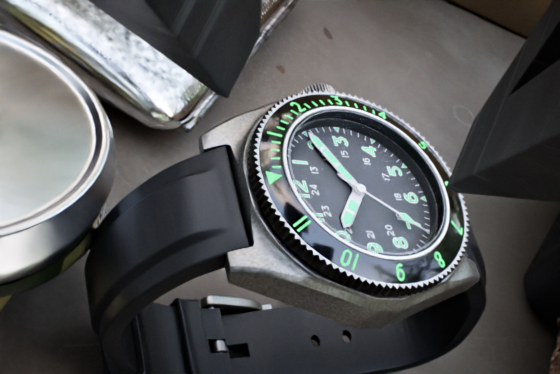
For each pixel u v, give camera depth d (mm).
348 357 208
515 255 280
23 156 161
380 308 152
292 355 207
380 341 211
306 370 205
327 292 150
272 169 153
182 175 160
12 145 162
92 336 197
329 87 176
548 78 90
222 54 118
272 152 155
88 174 163
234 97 260
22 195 156
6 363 184
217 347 201
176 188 157
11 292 156
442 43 328
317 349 209
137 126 237
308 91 169
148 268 156
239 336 207
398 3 329
